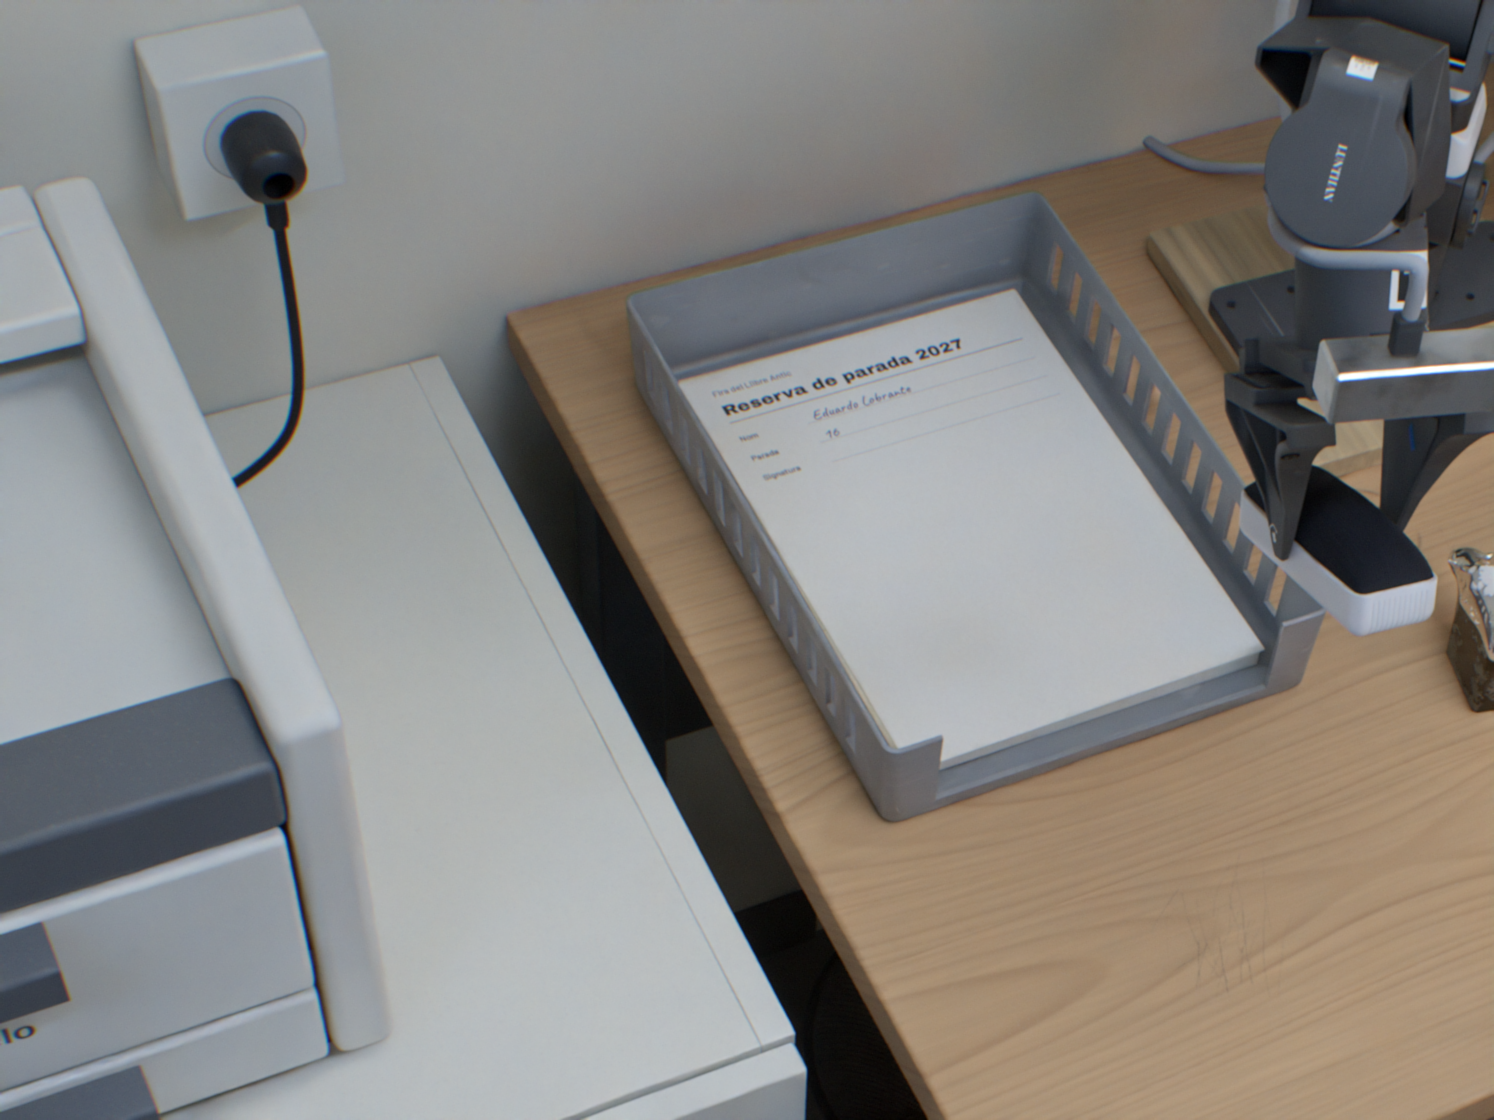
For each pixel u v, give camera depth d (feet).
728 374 5.338
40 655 4.056
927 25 5.396
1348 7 3.894
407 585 5.101
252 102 4.652
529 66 5.028
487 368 5.526
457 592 5.107
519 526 5.213
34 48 4.541
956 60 5.499
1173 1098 4.613
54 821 3.814
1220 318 5.540
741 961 4.736
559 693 5.006
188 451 4.134
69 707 4.002
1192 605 5.156
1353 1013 4.752
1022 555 5.173
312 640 5.004
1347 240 3.770
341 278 5.188
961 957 4.717
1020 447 5.326
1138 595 5.154
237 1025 4.298
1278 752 5.050
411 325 5.352
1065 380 5.441
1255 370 4.205
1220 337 5.552
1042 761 4.922
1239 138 5.980
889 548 5.143
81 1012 4.097
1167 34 5.716
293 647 3.957
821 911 4.798
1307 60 3.951
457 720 4.945
